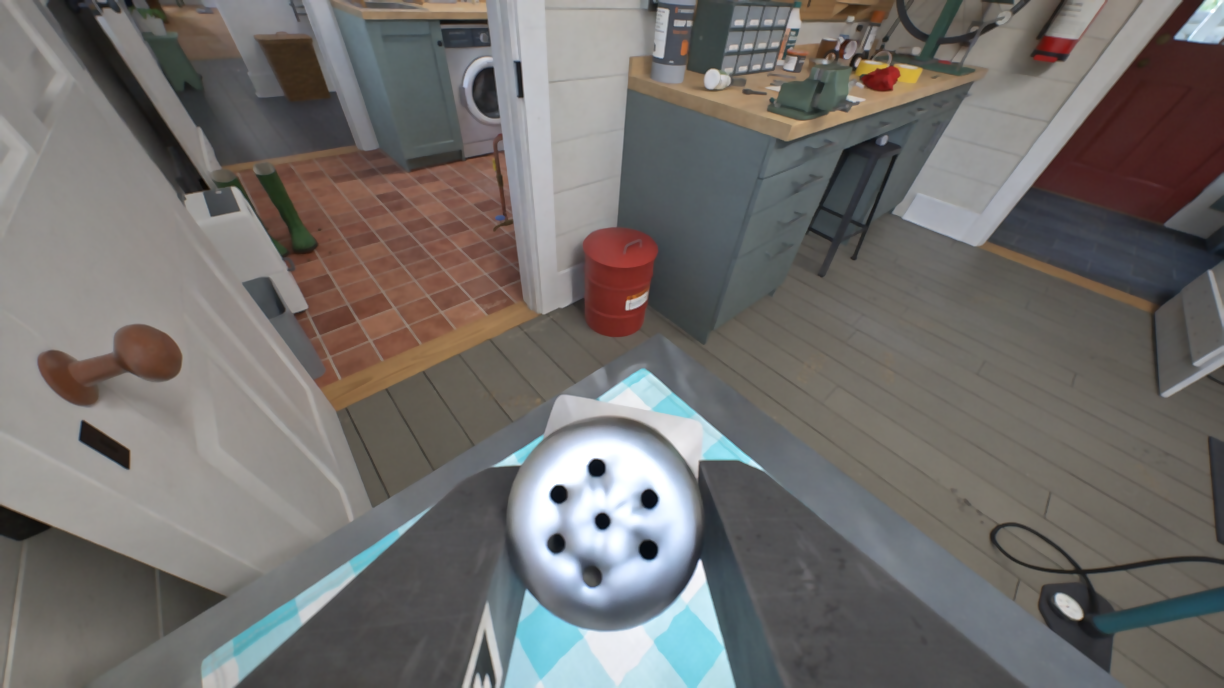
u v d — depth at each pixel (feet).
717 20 4.570
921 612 0.197
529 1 3.482
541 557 0.244
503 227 7.762
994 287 7.389
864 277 7.334
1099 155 10.444
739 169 4.106
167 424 1.281
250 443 1.848
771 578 0.216
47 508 0.871
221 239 4.533
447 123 9.289
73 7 4.944
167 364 1.038
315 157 9.575
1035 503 4.251
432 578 0.220
